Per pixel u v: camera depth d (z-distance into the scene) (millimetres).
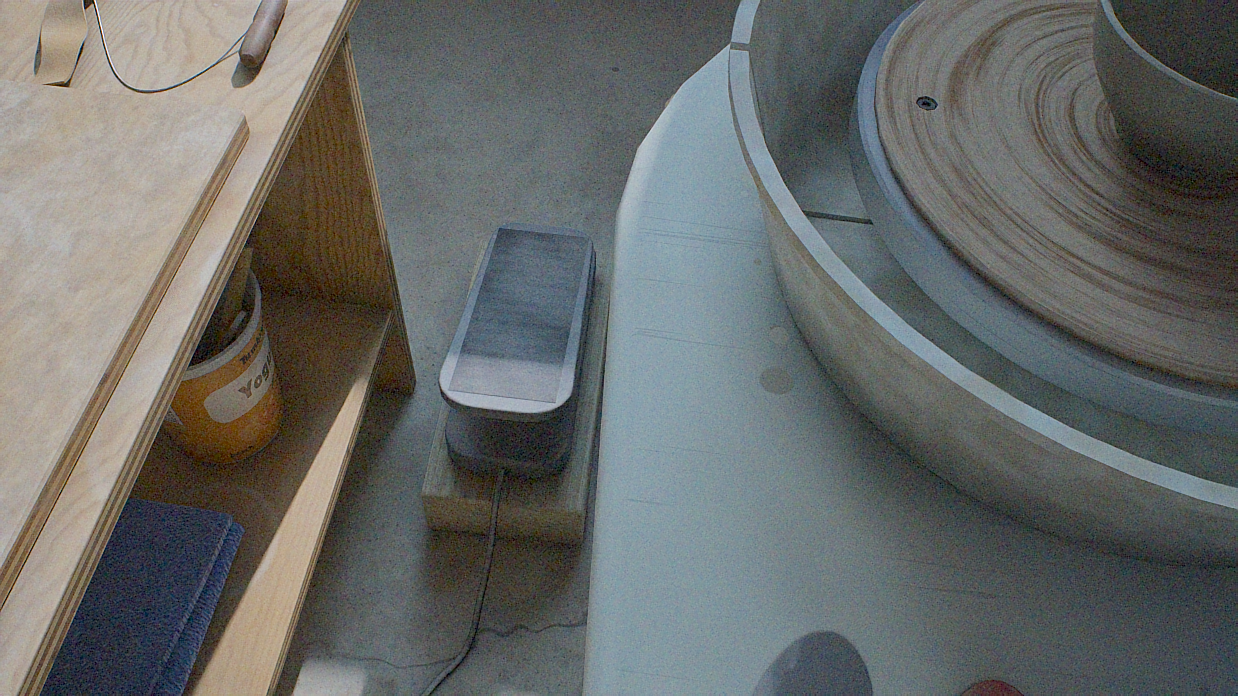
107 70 609
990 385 382
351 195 785
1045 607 449
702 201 590
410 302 1073
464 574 894
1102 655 437
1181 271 449
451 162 1200
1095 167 487
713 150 617
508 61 1316
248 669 699
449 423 876
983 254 450
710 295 549
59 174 534
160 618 680
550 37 1349
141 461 468
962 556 463
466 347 849
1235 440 502
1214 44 507
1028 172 483
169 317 500
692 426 499
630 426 498
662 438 494
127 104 568
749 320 539
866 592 450
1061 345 431
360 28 1345
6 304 481
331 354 860
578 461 893
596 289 1010
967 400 384
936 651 435
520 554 908
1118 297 438
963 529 471
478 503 868
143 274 495
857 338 438
